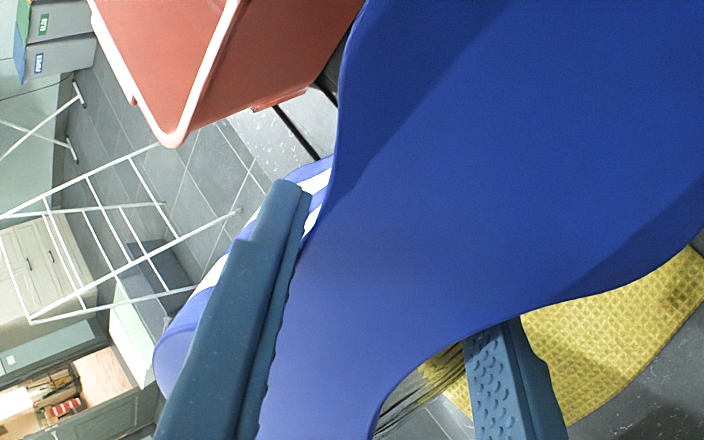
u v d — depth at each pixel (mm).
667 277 286
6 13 2571
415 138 101
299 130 491
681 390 293
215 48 292
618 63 81
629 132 88
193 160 2410
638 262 102
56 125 3745
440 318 125
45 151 3891
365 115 101
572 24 80
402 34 90
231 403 71
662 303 292
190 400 68
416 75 93
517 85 89
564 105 89
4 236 4018
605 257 104
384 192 109
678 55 76
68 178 4146
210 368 75
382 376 142
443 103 95
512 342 122
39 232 4270
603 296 322
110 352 4681
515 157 97
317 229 119
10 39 2762
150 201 2892
